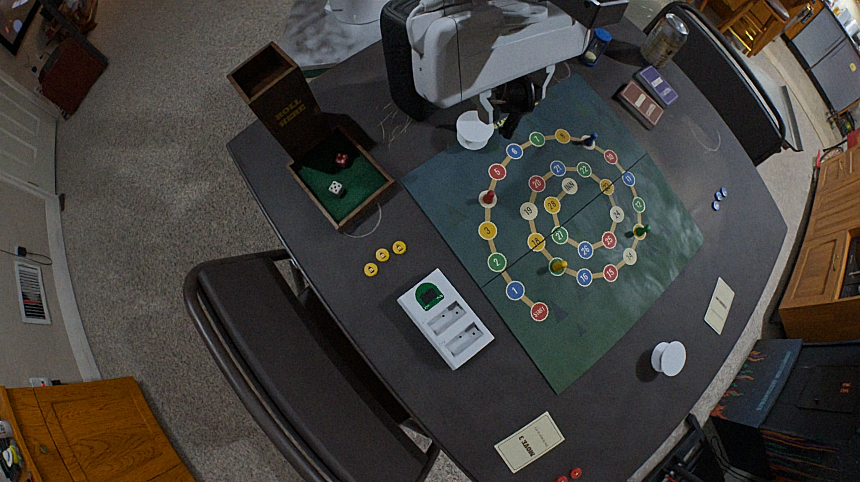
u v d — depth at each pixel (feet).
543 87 1.044
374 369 1.386
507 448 1.291
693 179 1.582
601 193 1.542
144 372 3.445
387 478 1.232
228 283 1.370
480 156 1.576
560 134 1.609
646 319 1.416
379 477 1.209
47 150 3.960
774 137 1.558
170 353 3.530
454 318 1.386
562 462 1.271
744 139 1.799
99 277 3.723
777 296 3.677
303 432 1.154
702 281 1.453
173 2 5.094
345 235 1.501
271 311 1.473
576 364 1.369
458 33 0.710
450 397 1.352
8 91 2.437
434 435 1.315
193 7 4.966
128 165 4.136
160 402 3.363
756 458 2.353
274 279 1.636
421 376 1.372
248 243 3.863
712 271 1.464
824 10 2.783
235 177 4.054
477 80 0.842
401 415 2.092
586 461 1.267
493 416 1.331
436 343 1.317
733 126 1.841
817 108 4.856
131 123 4.323
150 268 3.775
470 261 1.469
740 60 1.562
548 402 1.341
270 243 3.865
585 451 1.280
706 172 1.595
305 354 1.452
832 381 1.515
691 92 1.729
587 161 1.578
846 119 4.241
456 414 1.335
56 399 1.657
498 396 1.351
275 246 3.858
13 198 2.614
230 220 3.926
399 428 1.530
